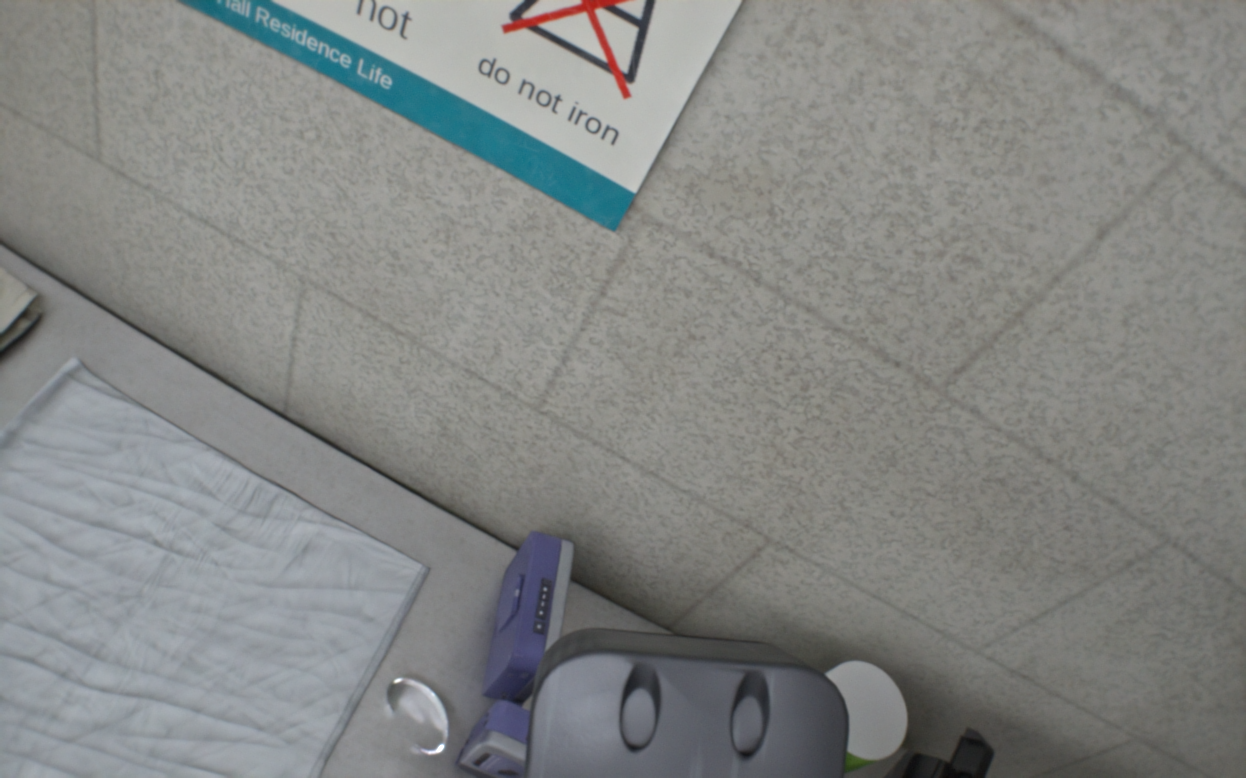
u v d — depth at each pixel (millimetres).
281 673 601
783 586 694
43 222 685
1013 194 402
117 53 519
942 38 362
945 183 412
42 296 685
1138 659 616
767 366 536
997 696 711
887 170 418
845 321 492
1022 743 754
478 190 512
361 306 621
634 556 732
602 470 663
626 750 119
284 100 507
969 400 501
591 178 474
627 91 429
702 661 121
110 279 709
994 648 663
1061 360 459
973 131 388
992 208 412
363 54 460
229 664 588
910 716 778
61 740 508
